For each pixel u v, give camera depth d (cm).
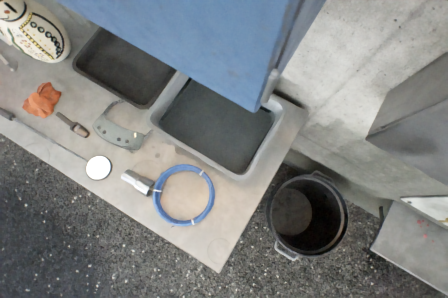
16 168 170.1
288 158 158.3
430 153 49.4
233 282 158.0
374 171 106.7
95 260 159.1
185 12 23.8
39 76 87.6
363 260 162.1
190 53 30.9
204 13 22.3
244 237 163.7
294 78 78.3
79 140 83.2
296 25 22.5
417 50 48.2
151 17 28.2
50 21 76.5
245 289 157.3
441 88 40.2
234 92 34.1
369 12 46.7
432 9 40.6
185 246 77.1
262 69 25.3
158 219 78.5
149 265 159.1
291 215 166.5
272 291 157.3
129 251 160.6
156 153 82.8
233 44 24.2
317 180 133.8
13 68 88.1
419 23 43.6
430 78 45.3
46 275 156.8
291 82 81.1
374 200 140.1
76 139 83.3
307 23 32.1
